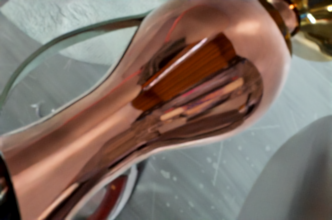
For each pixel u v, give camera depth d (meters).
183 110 0.276
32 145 0.243
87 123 0.258
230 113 0.286
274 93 0.298
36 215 0.231
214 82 0.279
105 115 0.262
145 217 0.499
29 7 0.483
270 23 0.297
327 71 0.365
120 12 0.430
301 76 0.375
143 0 0.414
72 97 0.494
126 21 0.308
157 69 0.275
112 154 0.260
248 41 0.286
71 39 0.295
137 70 0.276
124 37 0.435
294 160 0.131
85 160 0.251
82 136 0.254
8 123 0.553
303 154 0.131
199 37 0.281
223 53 0.281
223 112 0.284
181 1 0.294
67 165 0.246
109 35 0.443
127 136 0.264
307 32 0.338
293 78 0.379
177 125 0.277
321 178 0.126
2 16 0.504
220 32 0.283
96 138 0.256
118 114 0.264
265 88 0.292
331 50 0.347
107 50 0.454
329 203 0.123
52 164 0.242
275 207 0.124
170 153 0.458
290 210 0.122
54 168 0.242
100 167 0.256
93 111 0.261
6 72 0.528
